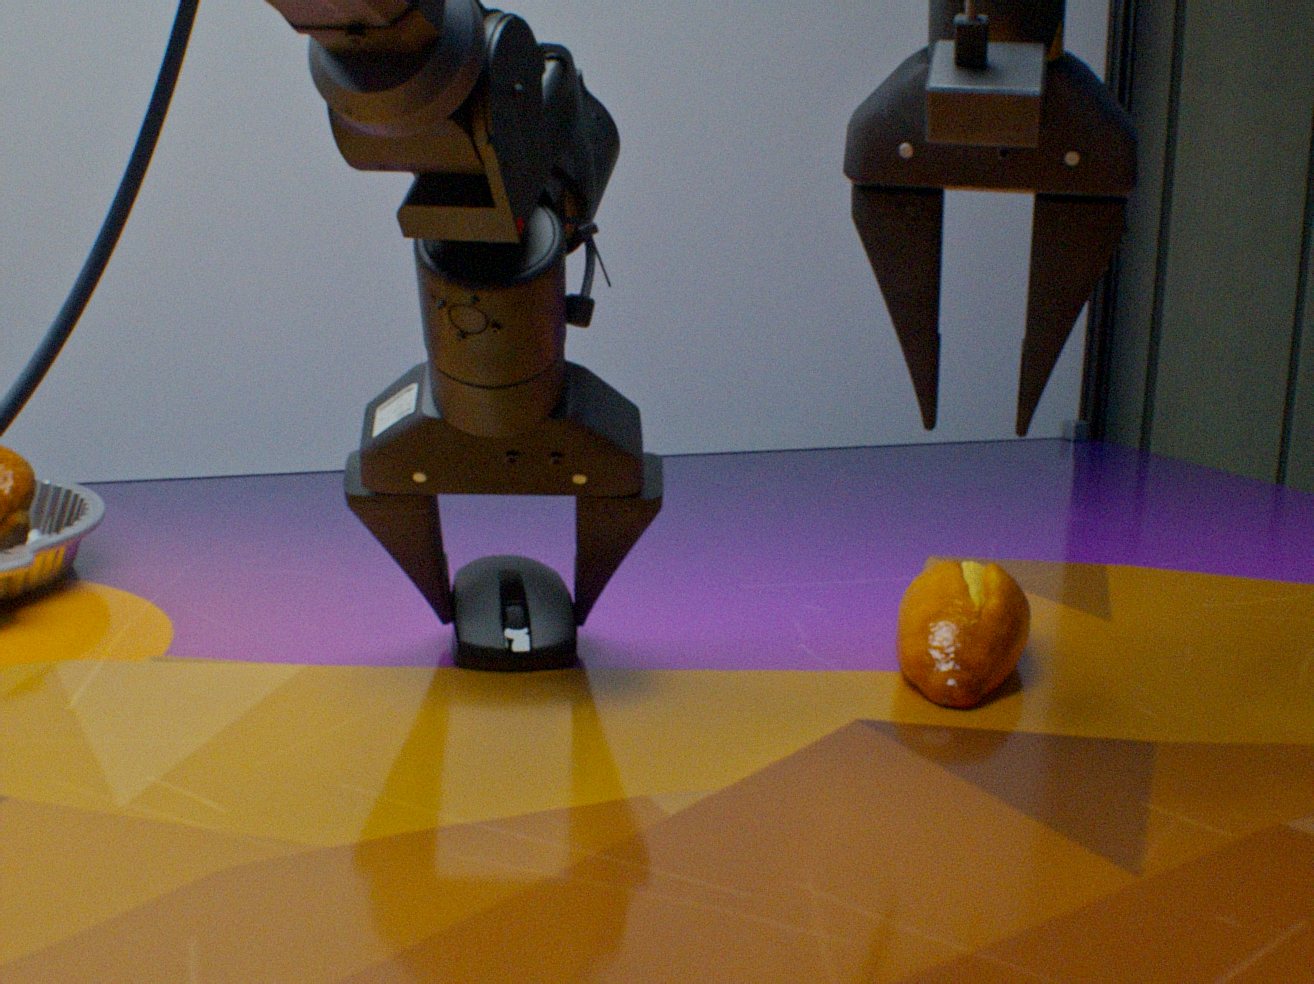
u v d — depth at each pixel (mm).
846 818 551
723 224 1249
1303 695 701
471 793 561
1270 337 1581
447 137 487
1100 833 542
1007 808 563
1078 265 626
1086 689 704
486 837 524
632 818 545
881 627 795
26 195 1022
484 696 668
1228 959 449
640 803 558
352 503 659
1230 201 1521
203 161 1068
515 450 622
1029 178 606
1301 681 722
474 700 662
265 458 1132
